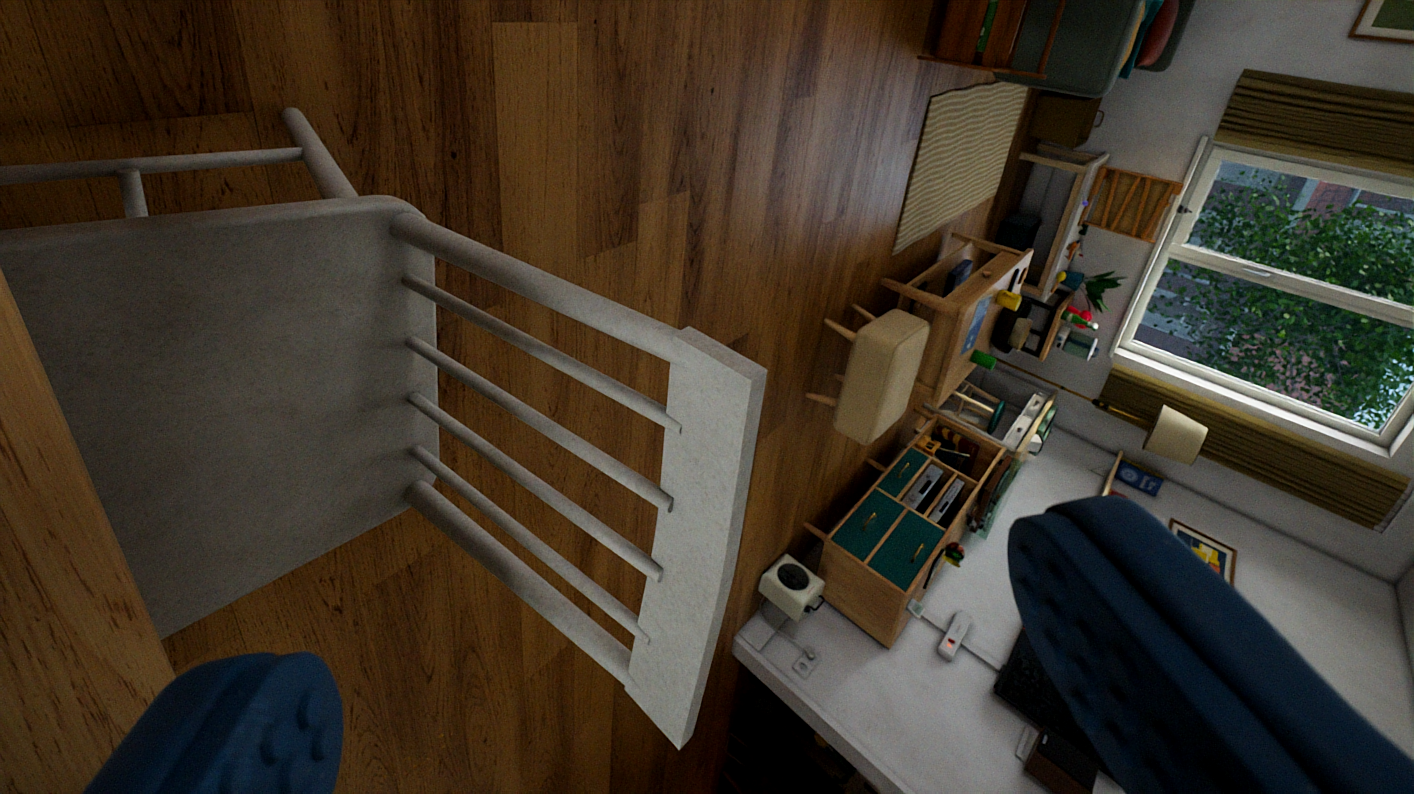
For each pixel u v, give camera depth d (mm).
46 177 610
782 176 2007
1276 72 3639
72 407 472
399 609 1406
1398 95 3305
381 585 1343
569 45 1232
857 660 3157
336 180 680
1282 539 4147
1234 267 4083
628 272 1600
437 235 579
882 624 3189
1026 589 61
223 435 560
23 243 423
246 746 51
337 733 62
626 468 525
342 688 1359
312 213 554
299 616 1215
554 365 534
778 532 3162
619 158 1439
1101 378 4702
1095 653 51
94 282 456
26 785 267
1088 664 53
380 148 1025
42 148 733
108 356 478
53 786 275
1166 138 4062
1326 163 3599
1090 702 54
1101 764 2761
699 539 491
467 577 1538
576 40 1240
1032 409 4648
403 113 1034
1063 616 56
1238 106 3685
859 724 2887
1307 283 3865
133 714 291
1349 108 3395
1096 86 2513
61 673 262
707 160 1686
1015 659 3161
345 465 663
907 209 2934
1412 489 3716
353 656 1352
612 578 2071
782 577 3168
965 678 3123
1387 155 3346
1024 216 4563
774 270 2182
